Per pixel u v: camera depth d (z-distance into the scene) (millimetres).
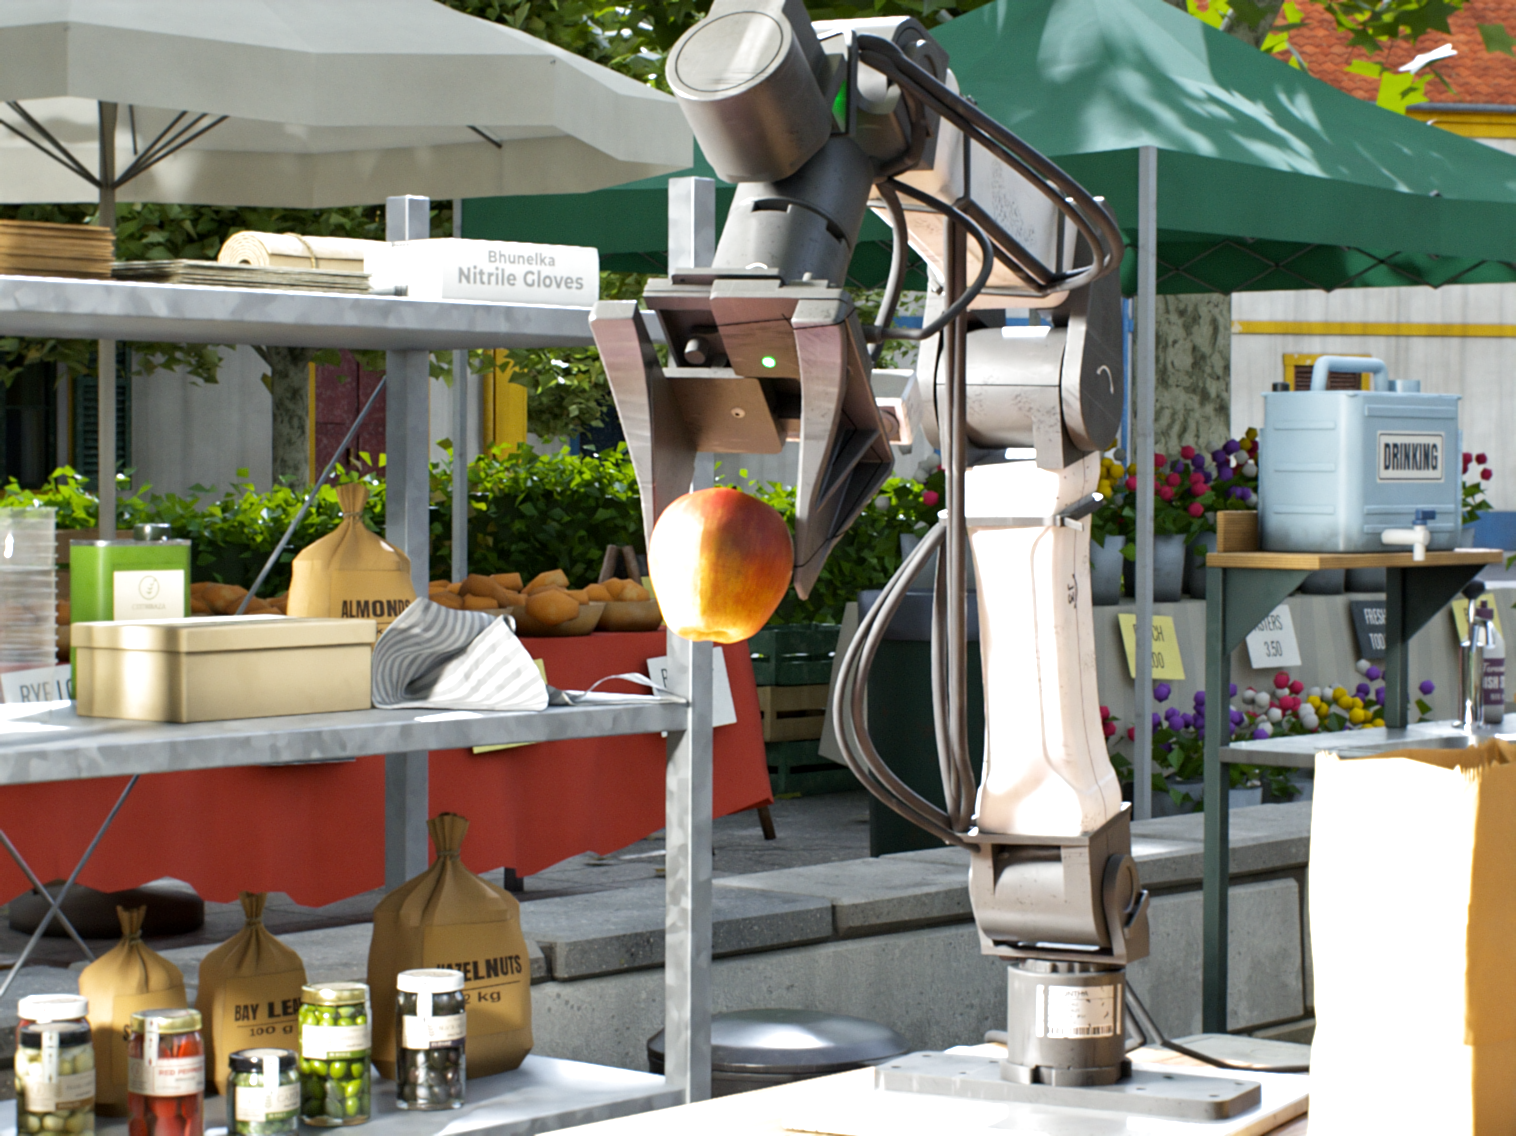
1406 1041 1747
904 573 1776
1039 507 1759
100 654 3327
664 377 1491
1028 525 1761
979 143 1535
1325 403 5039
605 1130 1804
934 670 1791
